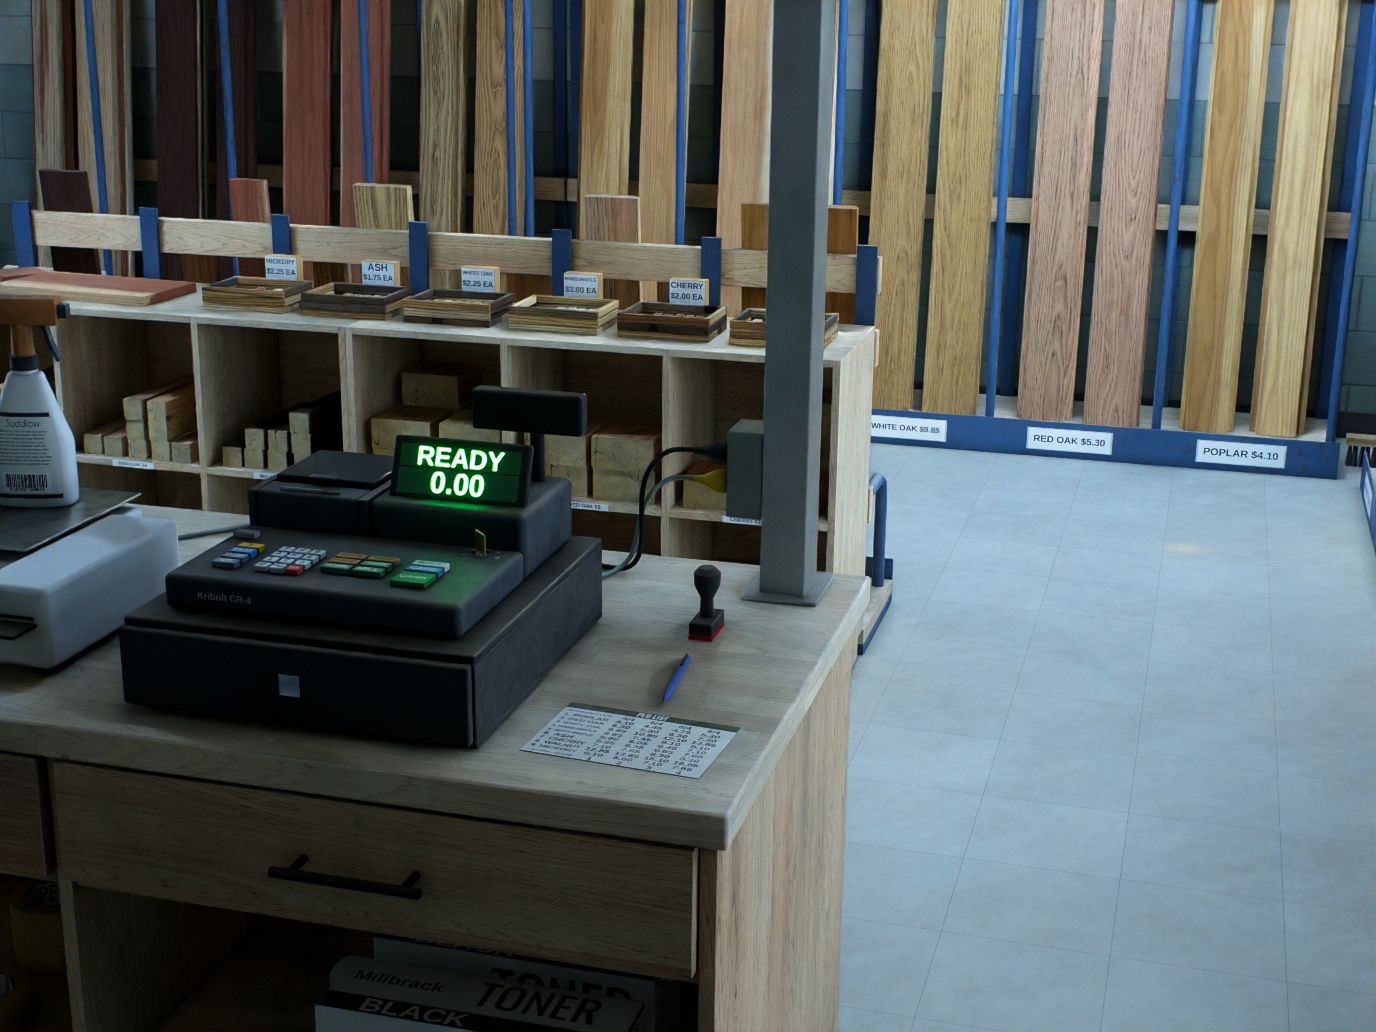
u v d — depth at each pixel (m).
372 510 2.183
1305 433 6.805
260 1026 2.316
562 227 7.631
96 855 2.057
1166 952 3.395
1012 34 6.402
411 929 1.970
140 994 2.265
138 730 2.012
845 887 3.617
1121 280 6.751
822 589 2.462
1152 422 6.643
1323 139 6.539
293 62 7.517
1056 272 6.826
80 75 7.730
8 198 8.315
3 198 8.322
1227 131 6.604
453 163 7.387
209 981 2.415
